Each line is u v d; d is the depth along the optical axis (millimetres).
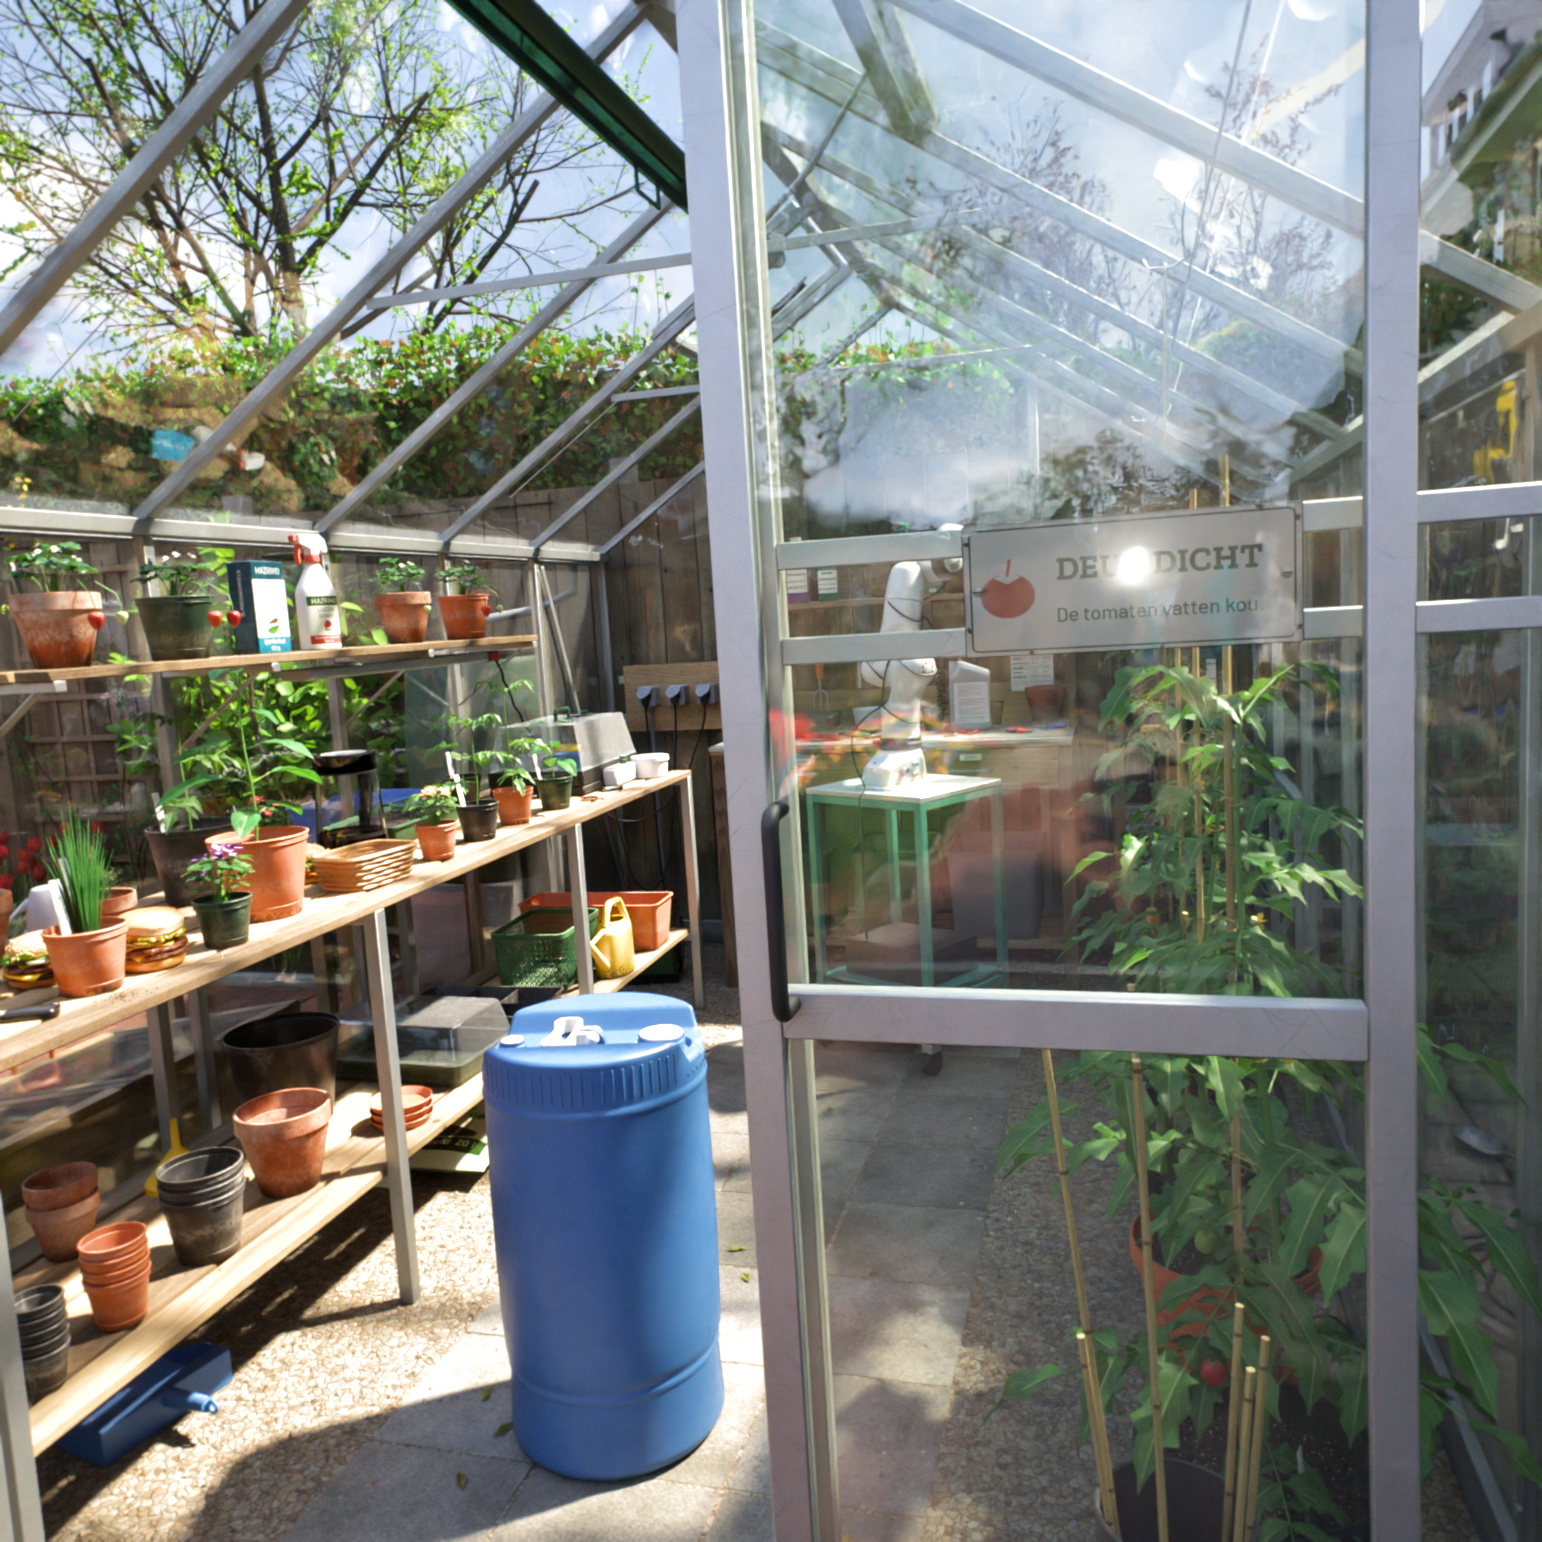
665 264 2217
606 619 4895
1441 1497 1768
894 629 3511
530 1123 1824
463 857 2731
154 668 2230
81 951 1789
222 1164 2148
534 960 3449
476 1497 1877
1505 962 4119
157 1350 1833
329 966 3323
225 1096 2920
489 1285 2474
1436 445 4076
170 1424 2105
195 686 5177
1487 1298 2239
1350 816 1325
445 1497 1881
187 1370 2153
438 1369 2205
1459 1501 1756
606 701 4994
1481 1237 2443
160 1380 2228
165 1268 2074
